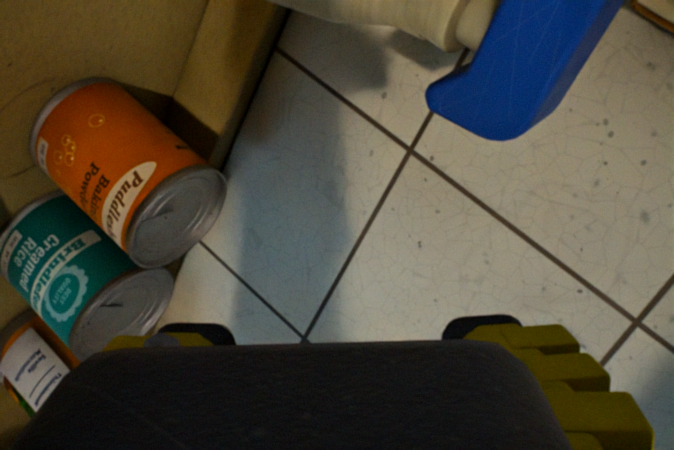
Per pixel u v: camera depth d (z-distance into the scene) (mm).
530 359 110
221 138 494
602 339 393
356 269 470
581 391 105
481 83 260
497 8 246
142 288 473
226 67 478
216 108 489
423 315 450
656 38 351
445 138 420
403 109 431
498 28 246
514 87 252
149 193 399
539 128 389
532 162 395
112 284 442
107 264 450
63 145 421
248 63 468
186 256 552
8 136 423
